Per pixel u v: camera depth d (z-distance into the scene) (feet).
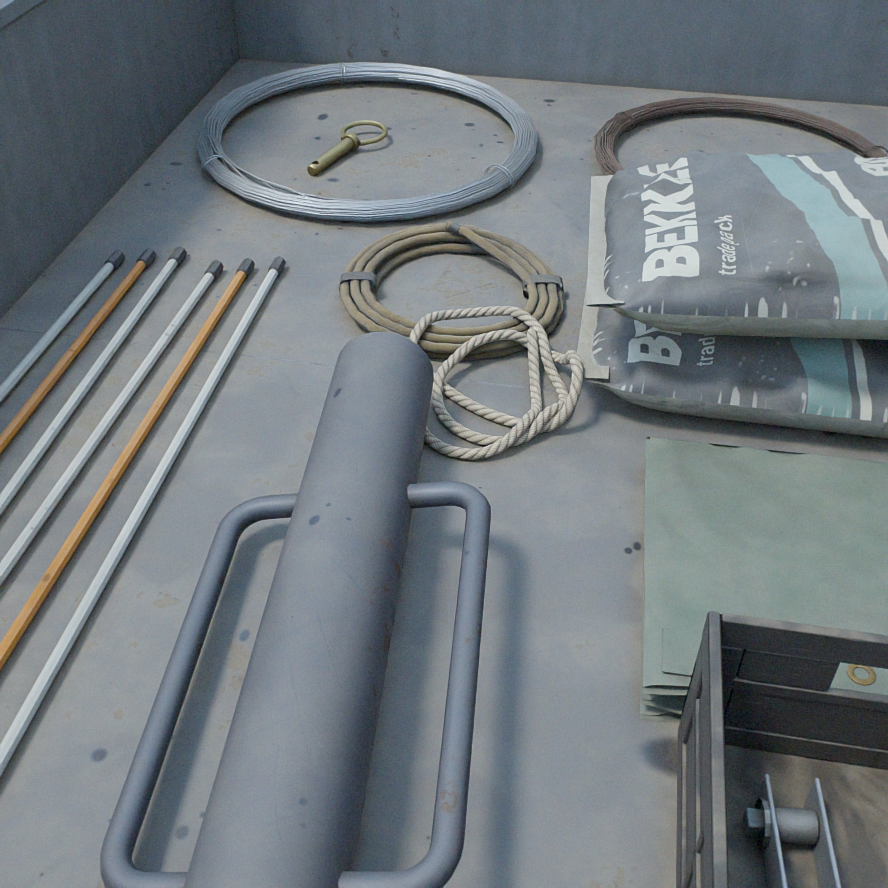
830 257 3.151
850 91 5.690
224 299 4.079
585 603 2.949
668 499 3.085
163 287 4.229
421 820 2.435
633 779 2.520
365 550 2.677
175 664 2.620
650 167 3.822
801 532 2.954
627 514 3.227
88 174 4.592
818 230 3.214
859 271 3.132
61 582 2.999
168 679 2.585
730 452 3.247
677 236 3.309
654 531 2.970
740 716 2.486
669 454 3.213
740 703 2.454
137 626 2.876
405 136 5.364
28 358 3.770
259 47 6.143
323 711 2.287
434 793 2.489
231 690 2.714
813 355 3.407
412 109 5.633
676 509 3.046
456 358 3.722
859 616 2.733
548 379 3.762
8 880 2.316
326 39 6.038
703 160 3.698
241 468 3.383
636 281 3.253
